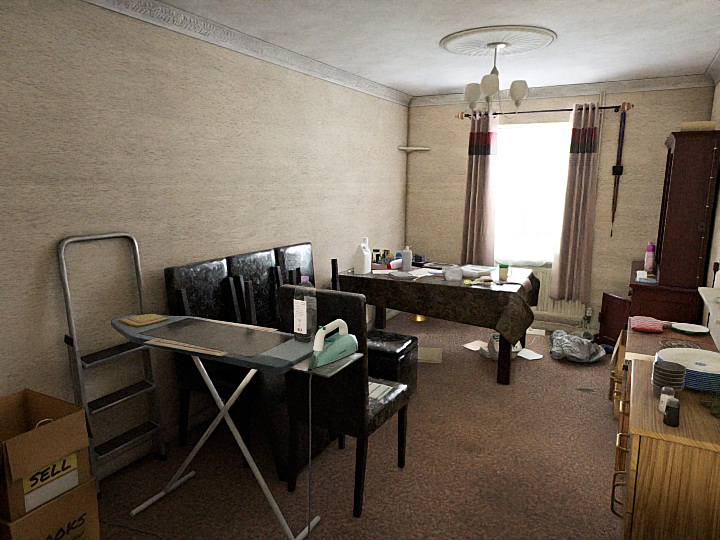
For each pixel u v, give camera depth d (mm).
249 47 3392
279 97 3748
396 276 4306
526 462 2910
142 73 2728
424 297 4142
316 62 3989
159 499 2556
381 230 5462
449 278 4238
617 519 2443
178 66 2929
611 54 3745
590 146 4923
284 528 2233
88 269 2556
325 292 2293
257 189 3623
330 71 4231
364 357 2284
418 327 5501
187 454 2963
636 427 1547
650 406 1691
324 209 4424
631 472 1580
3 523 1890
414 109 5762
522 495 2610
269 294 3577
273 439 2682
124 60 2631
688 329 2932
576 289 5102
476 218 5422
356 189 4895
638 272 4096
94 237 2542
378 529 2347
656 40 3378
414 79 4686
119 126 2636
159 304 2958
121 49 2611
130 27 2645
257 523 2382
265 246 3758
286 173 3903
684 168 3636
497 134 5303
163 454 2898
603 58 3866
